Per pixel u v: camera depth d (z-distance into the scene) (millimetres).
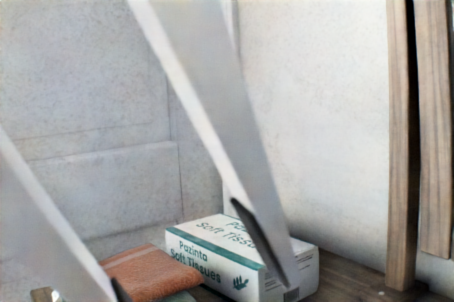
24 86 844
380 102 701
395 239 606
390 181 602
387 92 686
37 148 878
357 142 754
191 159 1068
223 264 642
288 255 143
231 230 736
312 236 883
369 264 763
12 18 814
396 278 611
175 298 572
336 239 826
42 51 855
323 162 831
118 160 968
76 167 918
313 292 658
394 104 580
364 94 727
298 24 835
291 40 859
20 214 106
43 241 110
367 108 725
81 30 893
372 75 707
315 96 825
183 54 111
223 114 120
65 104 893
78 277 117
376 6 678
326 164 825
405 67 557
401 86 566
